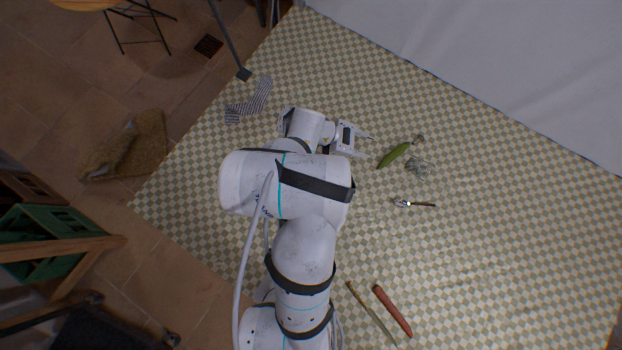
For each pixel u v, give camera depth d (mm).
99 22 2014
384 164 946
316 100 1040
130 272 1573
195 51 1952
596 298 865
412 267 887
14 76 1898
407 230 917
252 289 870
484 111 1029
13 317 1329
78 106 1841
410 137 1002
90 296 1480
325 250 319
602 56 676
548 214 932
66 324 1326
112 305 1529
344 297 864
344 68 1076
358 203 940
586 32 652
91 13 2035
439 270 885
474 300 863
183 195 946
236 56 936
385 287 872
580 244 907
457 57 932
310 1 1121
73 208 1634
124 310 1522
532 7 672
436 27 881
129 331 1325
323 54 1092
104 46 1962
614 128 819
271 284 831
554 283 876
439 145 995
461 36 858
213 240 908
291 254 316
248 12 2040
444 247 903
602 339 835
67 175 1718
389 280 877
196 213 931
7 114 1824
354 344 831
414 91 1050
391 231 916
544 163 978
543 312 854
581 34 662
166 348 1320
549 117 919
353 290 857
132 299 1537
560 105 860
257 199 284
